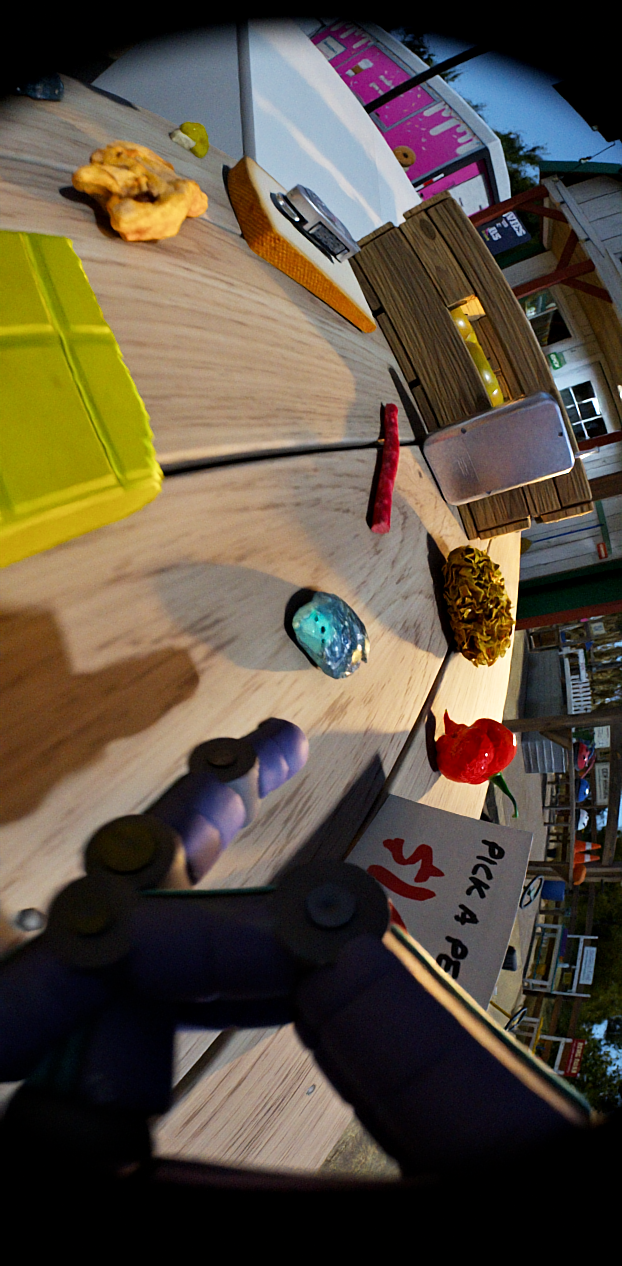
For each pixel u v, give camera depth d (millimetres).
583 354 2913
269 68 144
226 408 116
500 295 234
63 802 59
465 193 2760
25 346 51
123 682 75
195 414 105
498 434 249
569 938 4909
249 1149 50
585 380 3061
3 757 53
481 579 232
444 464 284
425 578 228
